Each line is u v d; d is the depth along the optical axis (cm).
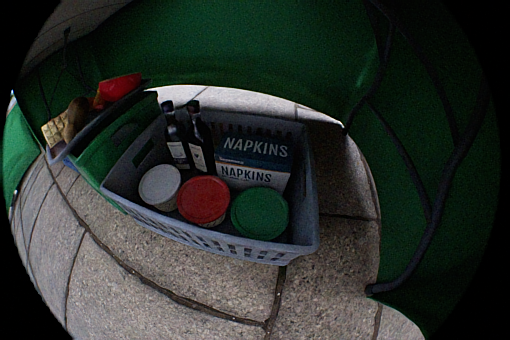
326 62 49.1
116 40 48.7
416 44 8.0
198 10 40.9
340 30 36.9
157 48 56.5
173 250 29.6
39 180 29.4
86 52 44.5
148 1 33.9
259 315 21.1
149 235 31.1
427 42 10.5
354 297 21.4
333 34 39.2
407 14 11.9
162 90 96.5
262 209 29.4
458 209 7.0
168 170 34.8
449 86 8.8
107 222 30.5
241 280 26.6
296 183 35.2
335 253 30.3
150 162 36.0
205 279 26.1
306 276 27.0
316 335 16.2
